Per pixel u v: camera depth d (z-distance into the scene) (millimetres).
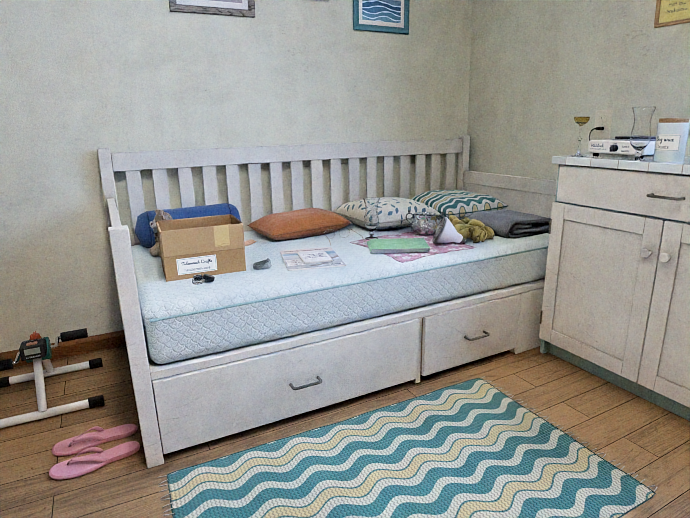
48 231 1994
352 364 1678
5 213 1906
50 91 1881
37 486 1339
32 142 1893
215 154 2191
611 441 1490
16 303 1999
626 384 1771
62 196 1989
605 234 1722
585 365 1926
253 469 1403
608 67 2044
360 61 2470
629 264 1655
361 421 1627
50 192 1964
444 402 1728
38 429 1604
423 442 1511
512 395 1767
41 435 1571
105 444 1526
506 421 1606
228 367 1460
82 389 1858
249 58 2211
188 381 1411
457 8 2665
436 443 1504
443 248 1910
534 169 2487
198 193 2249
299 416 1667
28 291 2010
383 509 1245
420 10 2561
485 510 1232
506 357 2057
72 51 1883
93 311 2152
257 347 1508
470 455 1444
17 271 1974
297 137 2410
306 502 1274
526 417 1625
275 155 2324
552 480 1330
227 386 1474
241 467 1412
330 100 2445
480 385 1835
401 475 1368
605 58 2050
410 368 1811
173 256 1553
